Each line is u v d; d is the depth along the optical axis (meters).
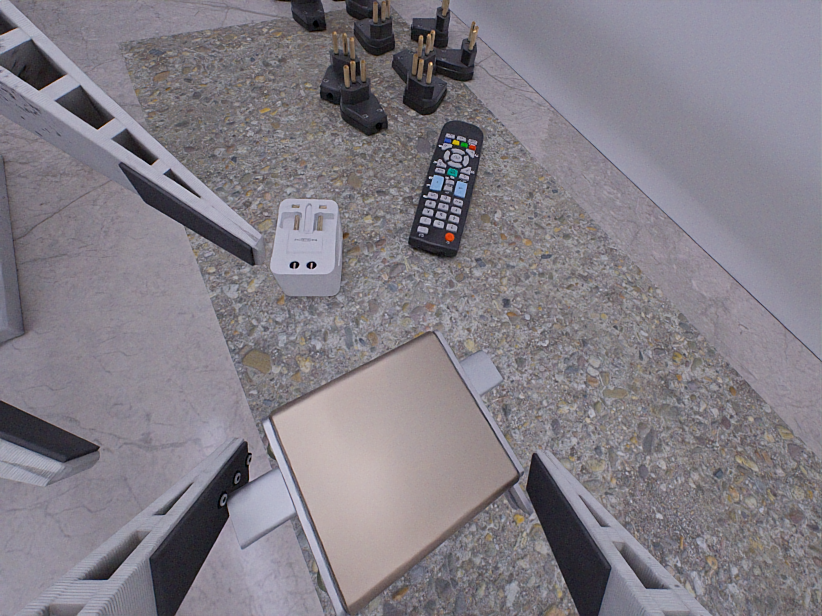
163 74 0.378
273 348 0.254
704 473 0.248
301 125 0.366
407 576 0.201
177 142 0.335
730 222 0.322
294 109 0.377
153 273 0.271
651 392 0.272
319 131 0.365
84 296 0.256
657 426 0.260
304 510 0.068
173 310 0.259
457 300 0.290
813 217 0.272
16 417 0.064
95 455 0.069
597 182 0.381
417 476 0.074
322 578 0.064
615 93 0.363
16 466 0.056
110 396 0.228
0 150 0.308
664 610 0.051
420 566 0.204
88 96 0.074
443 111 0.405
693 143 0.321
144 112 0.349
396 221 0.322
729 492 0.244
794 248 0.290
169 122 0.346
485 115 0.411
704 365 0.289
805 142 0.258
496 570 0.208
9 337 0.234
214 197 0.080
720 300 0.325
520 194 0.357
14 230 0.274
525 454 0.240
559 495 0.075
